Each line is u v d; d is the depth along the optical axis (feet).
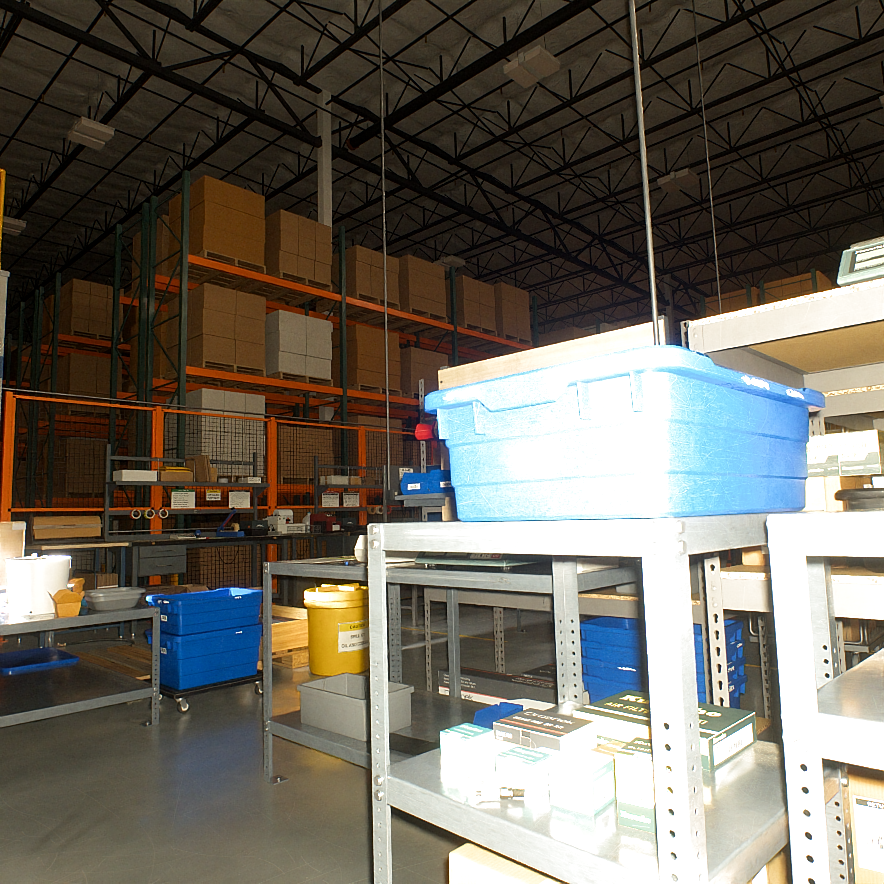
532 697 10.239
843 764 3.906
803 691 2.569
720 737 3.943
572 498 2.970
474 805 3.480
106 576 20.958
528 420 3.119
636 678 9.332
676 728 2.681
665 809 2.692
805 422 3.808
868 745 2.409
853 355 6.687
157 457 23.851
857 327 5.623
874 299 4.577
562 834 3.131
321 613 15.394
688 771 2.659
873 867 4.759
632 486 2.760
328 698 8.703
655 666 2.763
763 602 4.962
